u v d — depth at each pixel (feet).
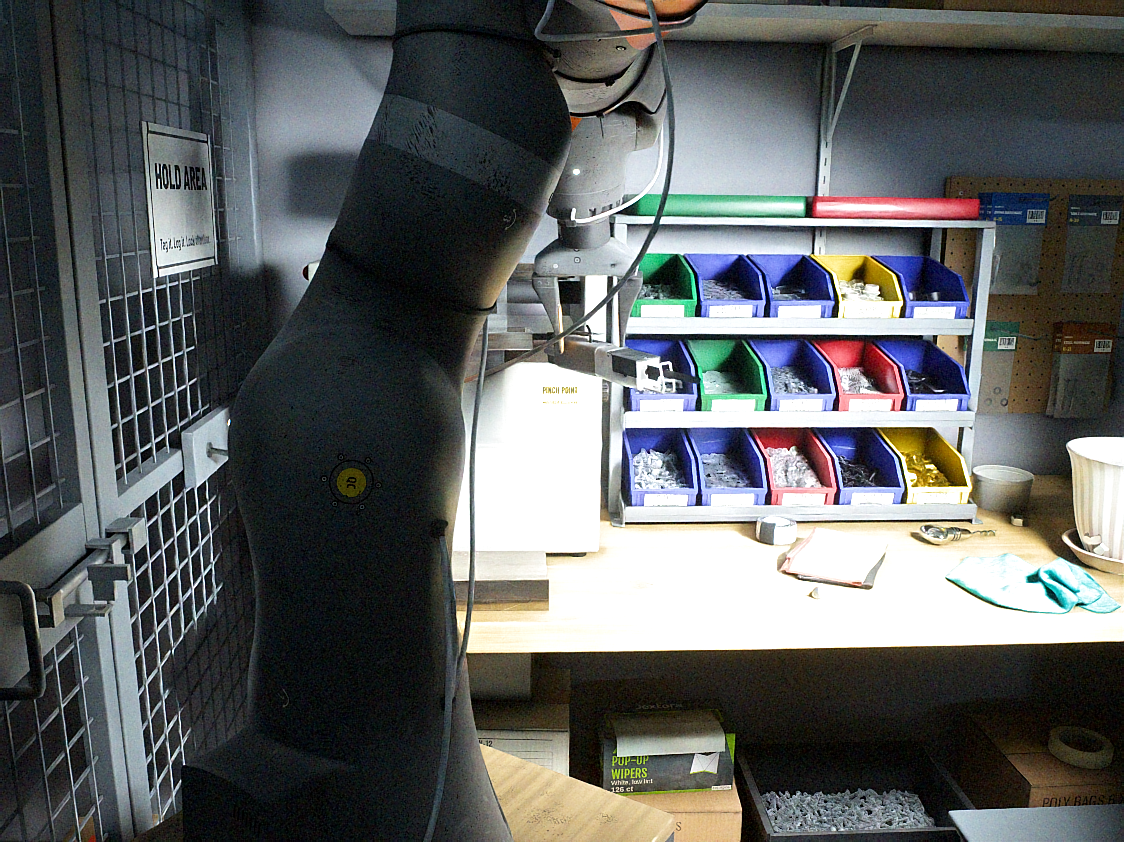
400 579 2.085
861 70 5.664
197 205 4.714
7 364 5.822
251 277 5.581
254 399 2.082
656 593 4.324
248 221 5.510
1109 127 5.801
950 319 5.246
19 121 2.954
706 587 4.396
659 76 3.135
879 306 5.229
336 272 2.266
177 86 4.450
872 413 5.219
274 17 5.454
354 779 2.222
